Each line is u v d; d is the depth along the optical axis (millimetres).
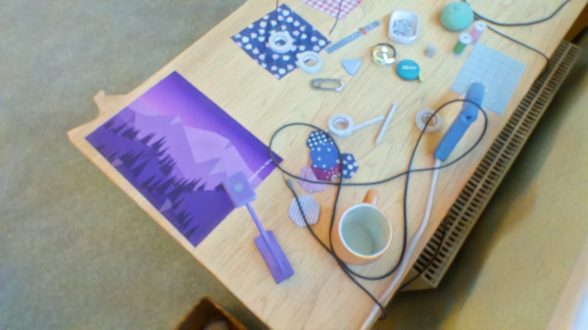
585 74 826
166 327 1119
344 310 477
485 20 713
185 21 1667
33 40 1584
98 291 1156
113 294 1154
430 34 696
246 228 519
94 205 1277
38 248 1207
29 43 1576
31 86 1481
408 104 624
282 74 640
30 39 1586
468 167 575
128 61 1556
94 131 577
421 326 650
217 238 512
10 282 1159
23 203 1270
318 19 702
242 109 607
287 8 710
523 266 472
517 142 766
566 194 504
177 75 631
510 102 634
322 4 719
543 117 889
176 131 583
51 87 1483
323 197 544
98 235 1232
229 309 1147
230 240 511
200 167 557
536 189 612
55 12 1659
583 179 491
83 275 1175
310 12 710
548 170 623
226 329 1069
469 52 680
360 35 687
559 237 443
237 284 486
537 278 424
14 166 1329
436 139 596
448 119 613
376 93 631
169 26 1651
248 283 487
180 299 1154
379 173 565
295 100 619
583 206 444
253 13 702
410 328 695
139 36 1618
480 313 489
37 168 1329
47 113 1430
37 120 1414
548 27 715
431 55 667
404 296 893
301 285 489
